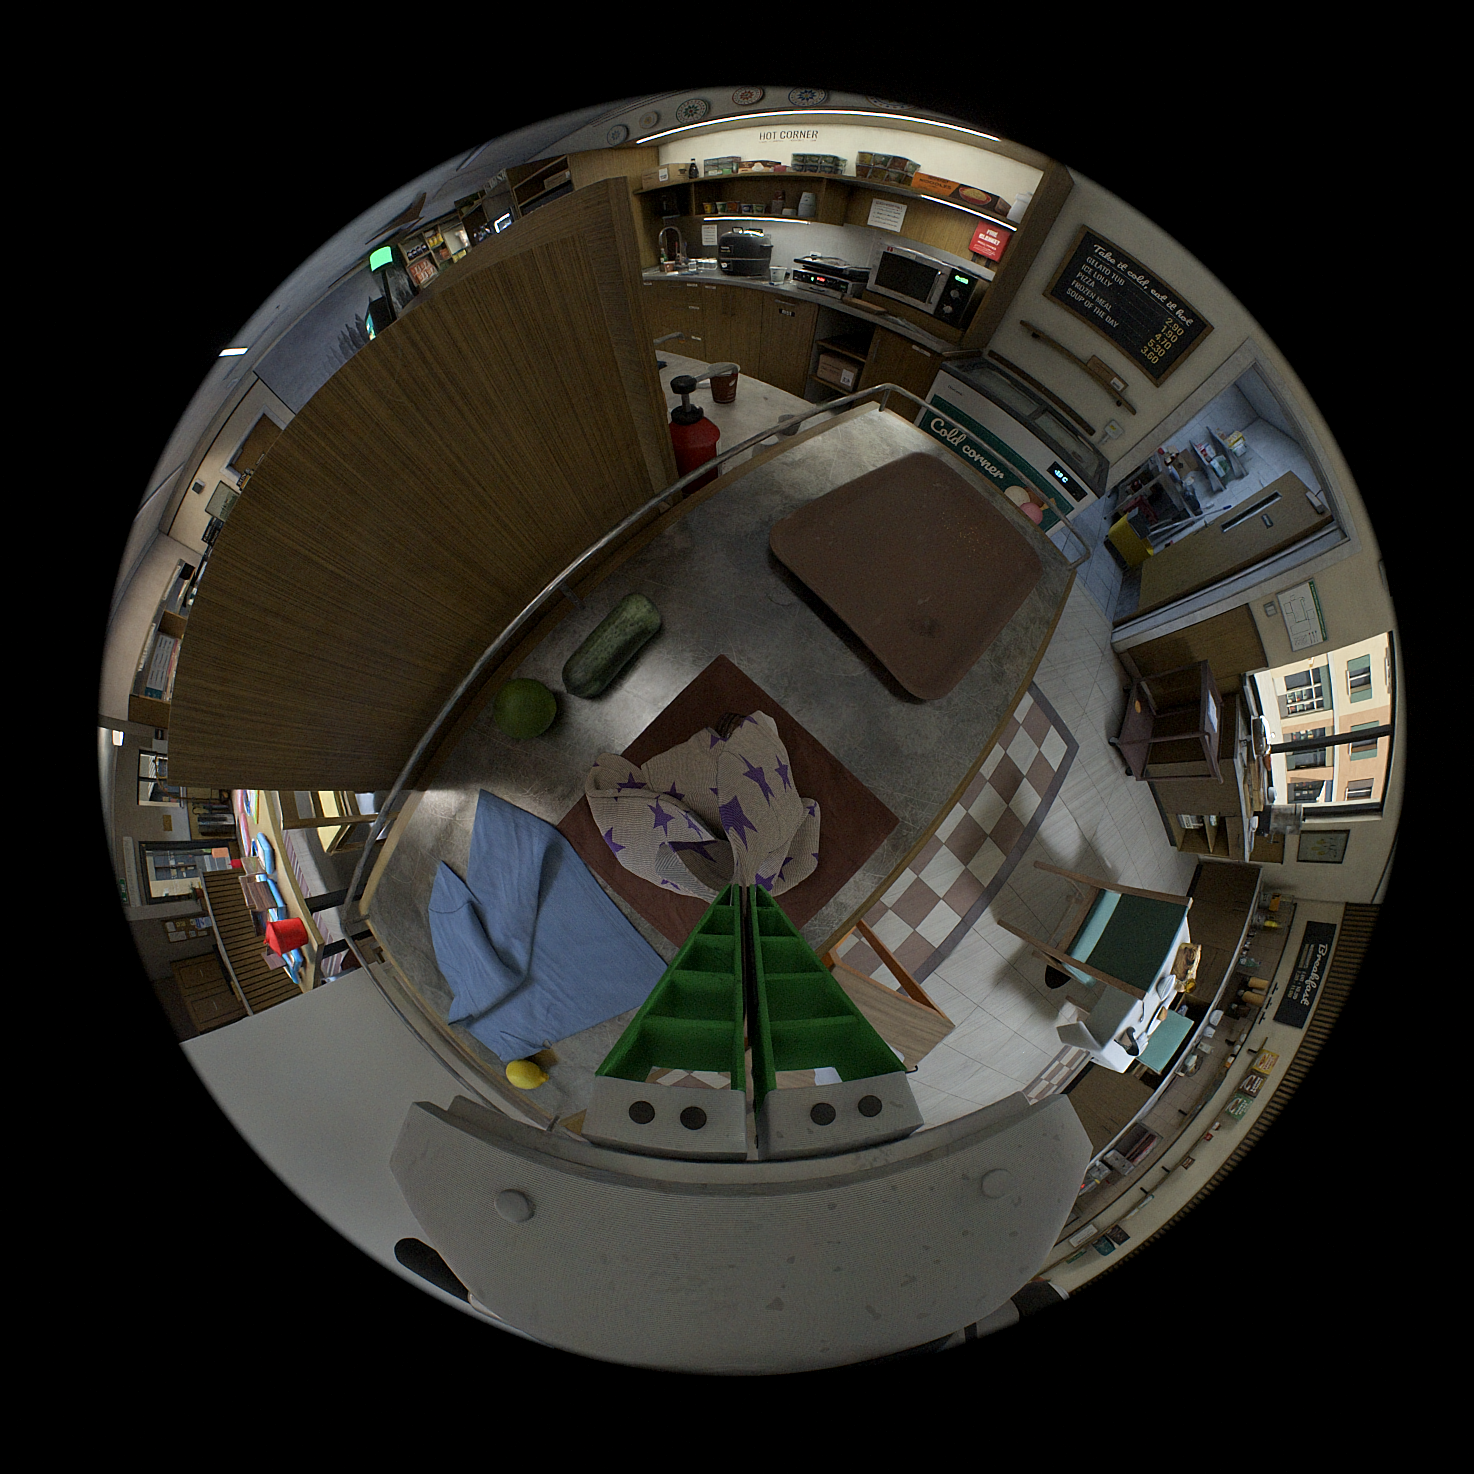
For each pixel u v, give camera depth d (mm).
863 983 508
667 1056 53
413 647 232
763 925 96
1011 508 435
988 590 400
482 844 332
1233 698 712
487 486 188
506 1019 297
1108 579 1640
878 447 434
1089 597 1588
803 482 413
